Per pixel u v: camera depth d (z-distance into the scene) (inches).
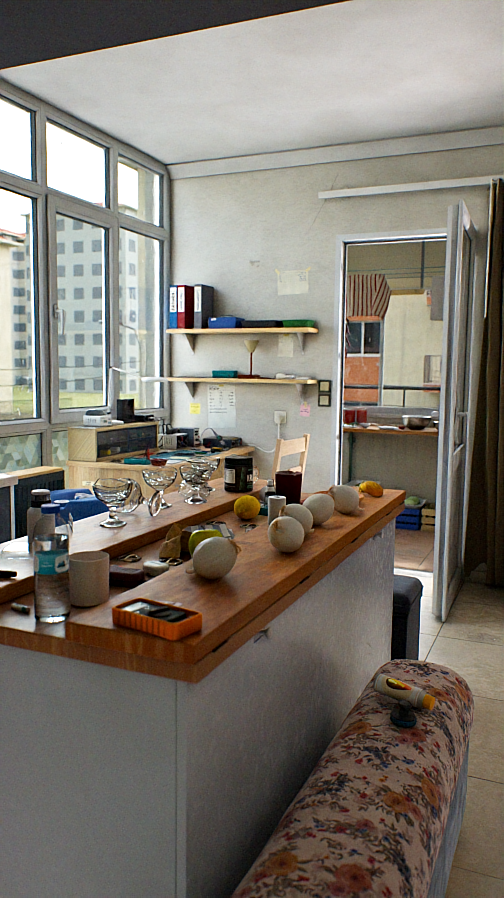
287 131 163.99
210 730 48.48
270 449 190.38
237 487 97.00
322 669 71.77
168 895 46.94
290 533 63.45
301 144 173.27
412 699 68.09
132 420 171.75
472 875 71.64
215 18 67.63
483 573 171.12
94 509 130.00
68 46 73.86
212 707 48.58
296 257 182.64
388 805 53.83
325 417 183.52
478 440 168.05
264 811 58.82
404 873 48.72
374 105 147.40
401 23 112.64
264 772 58.34
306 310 182.89
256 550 65.95
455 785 65.75
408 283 234.50
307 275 181.89
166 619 45.02
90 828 49.03
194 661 43.37
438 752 63.26
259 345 188.88
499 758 93.48
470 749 95.64
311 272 181.45
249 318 189.29
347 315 224.53
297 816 52.65
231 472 97.03
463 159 164.71
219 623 46.81
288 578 57.94
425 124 158.32
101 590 54.19
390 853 49.26
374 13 109.60
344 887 45.09
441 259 229.70
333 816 52.21
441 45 120.05
